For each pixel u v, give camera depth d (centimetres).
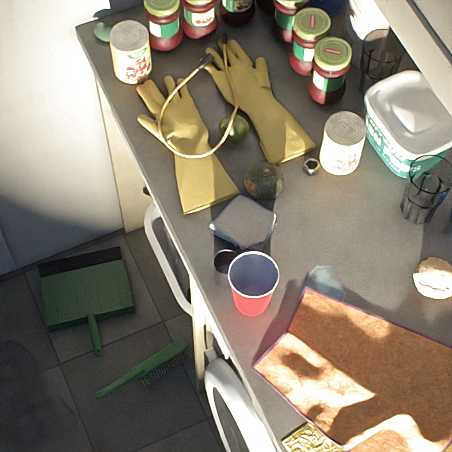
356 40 181.9
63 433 246.1
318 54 173.6
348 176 176.7
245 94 182.7
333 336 161.5
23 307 262.7
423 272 162.7
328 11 191.4
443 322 163.0
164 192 175.1
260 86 183.6
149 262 269.2
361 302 164.7
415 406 155.7
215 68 186.5
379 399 155.3
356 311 163.6
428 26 119.3
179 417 248.1
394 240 170.4
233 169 177.4
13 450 244.1
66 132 223.0
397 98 172.5
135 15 194.7
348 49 174.1
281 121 180.6
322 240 170.4
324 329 162.1
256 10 195.4
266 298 155.7
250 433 179.3
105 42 191.4
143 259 269.7
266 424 156.0
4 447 244.4
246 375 158.5
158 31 184.4
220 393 189.4
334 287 165.9
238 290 164.8
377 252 169.3
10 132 213.9
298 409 155.5
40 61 198.0
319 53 173.9
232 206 172.5
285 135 179.2
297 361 158.9
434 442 150.6
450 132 169.2
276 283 154.0
